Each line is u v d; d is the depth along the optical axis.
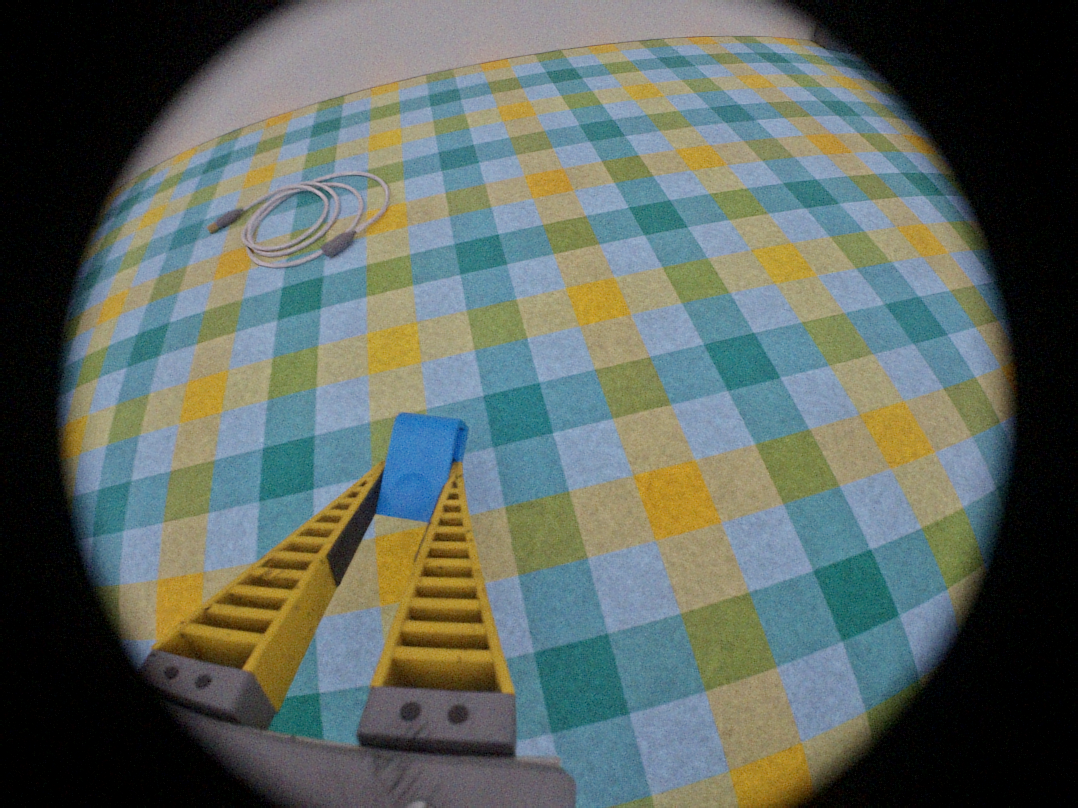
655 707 0.187
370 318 0.317
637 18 0.512
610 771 0.175
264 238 0.380
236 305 0.339
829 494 0.228
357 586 0.224
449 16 0.470
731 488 0.235
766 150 0.388
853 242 0.321
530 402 0.271
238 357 0.310
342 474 0.257
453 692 0.096
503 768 0.075
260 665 0.101
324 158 0.441
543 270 0.326
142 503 0.257
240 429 0.279
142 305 0.355
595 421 0.261
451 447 0.191
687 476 0.240
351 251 0.357
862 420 0.247
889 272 0.303
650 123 0.422
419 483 0.189
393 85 0.521
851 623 0.195
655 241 0.333
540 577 0.220
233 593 0.122
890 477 0.228
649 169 0.381
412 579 0.132
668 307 0.300
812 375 0.265
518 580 0.220
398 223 0.369
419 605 0.122
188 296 0.352
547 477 0.246
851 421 0.247
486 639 0.114
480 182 0.389
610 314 0.301
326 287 0.338
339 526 0.156
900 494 0.223
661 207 0.353
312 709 0.195
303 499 0.251
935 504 0.218
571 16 0.498
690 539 0.223
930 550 0.206
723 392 0.264
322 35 0.449
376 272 0.341
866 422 0.246
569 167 0.390
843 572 0.207
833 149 0.387
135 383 0.309
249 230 0.377
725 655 0.195
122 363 0.322
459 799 0.069
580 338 0.292
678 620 0.205
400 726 0.088
